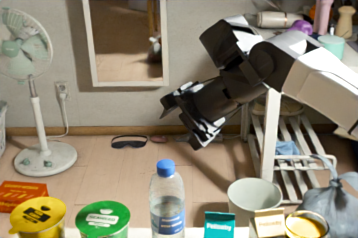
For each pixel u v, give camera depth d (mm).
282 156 1925
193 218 2036
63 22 2389
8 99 2616
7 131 2711
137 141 2630
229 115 2650
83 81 2555
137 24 2264
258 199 1908
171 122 2678
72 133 2712
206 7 2340
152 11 2230
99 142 2642
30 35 2084
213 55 652
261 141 2154
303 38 595
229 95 663
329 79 540
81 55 2478
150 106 2628
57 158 2423
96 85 2429
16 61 2127
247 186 1886
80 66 2510
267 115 1762
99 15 2243
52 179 2323
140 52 2336
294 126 2277
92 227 801
